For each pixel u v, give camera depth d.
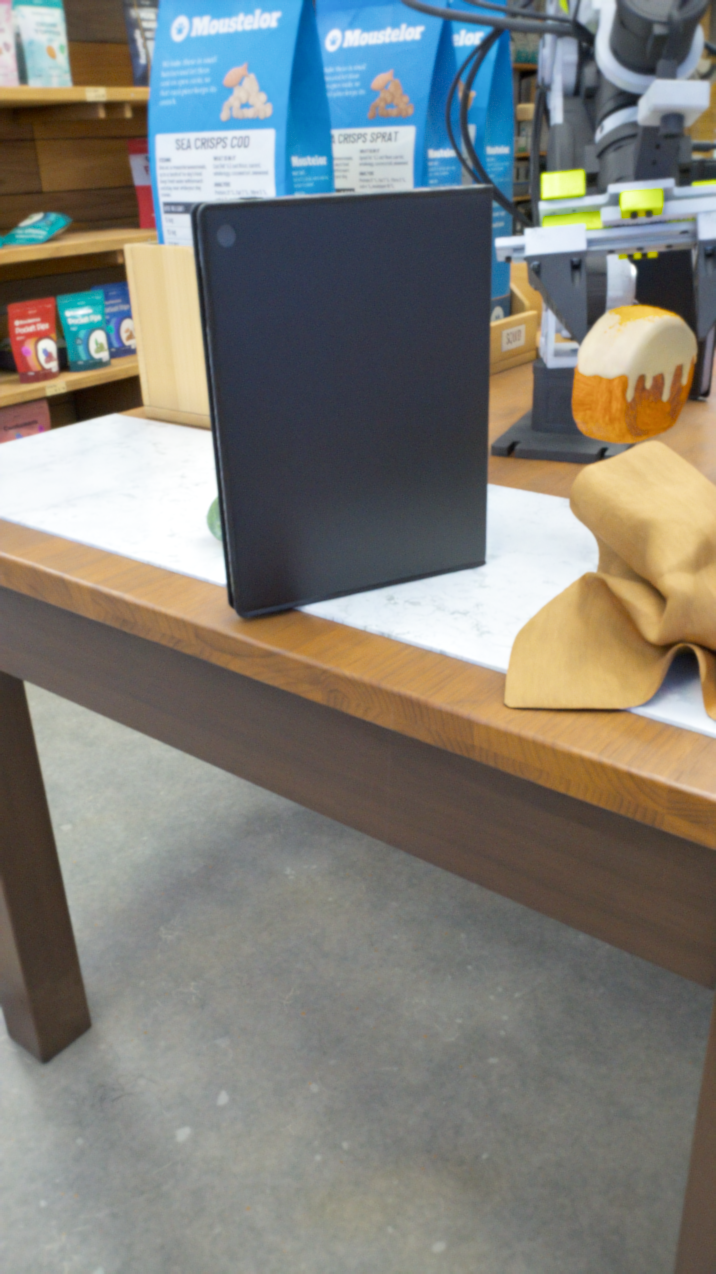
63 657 0.890
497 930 1.430
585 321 0.736
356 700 0.613
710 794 0.486
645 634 0.558
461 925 1.441
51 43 2.554
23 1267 1.020
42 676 0.925
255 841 1.631
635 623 0.568
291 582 0.680
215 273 0.584
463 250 0.645
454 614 0.672
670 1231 1.031
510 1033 1.265
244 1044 1.264
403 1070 1.220
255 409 0.624
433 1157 1.115
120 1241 1.041
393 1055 1.241
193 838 1.644
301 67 1.008
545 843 0.618
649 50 0.674
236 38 1.005
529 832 0.623
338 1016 1.299
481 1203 1.065
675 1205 1.055
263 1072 1.225
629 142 0.729
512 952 1.390
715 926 0.562
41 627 0.895
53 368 2.784
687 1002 1.300
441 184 1.208
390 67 1.177
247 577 0.665
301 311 0.614
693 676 0.585
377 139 1.199
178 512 0.879
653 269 1.211
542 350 1.049
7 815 1.111
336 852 1.599
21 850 1.137
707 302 0.718
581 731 0.541
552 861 0.619
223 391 0.612
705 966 0.576
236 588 0.664
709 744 0.525
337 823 1.667
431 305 0.649
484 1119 1.156
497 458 1.004
